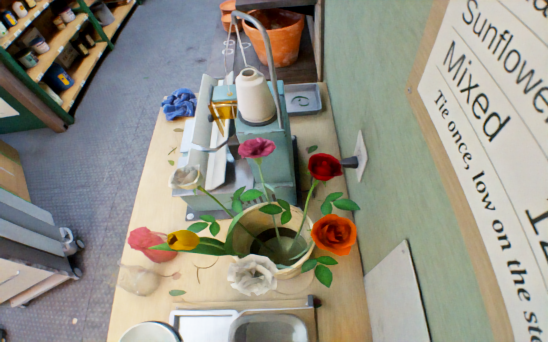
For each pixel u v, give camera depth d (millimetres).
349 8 603
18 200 1315
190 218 871
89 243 1707
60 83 2336
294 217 660
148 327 467
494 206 193
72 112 2418
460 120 226
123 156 2075
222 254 504
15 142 2284
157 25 3151
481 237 211
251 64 1381
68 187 1960
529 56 143
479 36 184
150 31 3086
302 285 747
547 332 139
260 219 684
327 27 971
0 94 1938
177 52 2777
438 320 311
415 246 375
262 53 1277
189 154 764
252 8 1007
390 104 423
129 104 2396
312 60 1361
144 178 979
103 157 2087
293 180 757
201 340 674
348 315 697
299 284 749
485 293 207
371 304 654
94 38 2900
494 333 193
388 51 401
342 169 936
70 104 2305
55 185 1980
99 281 1569
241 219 622
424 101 289
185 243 396
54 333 1411
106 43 2823
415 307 368
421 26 287
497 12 160
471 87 205
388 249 506
